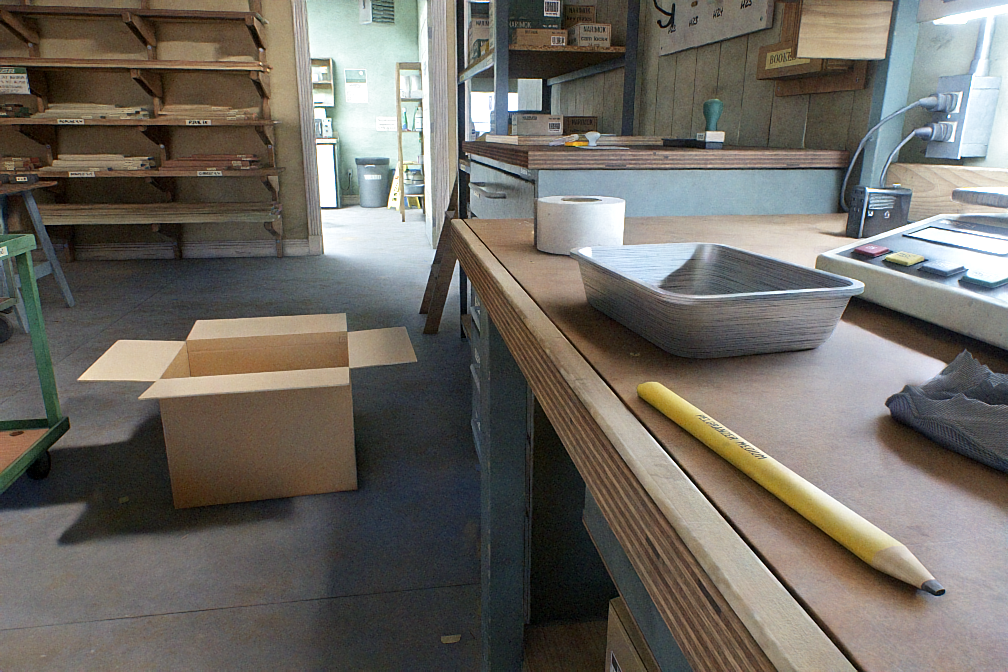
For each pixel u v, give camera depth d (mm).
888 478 270
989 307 417
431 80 5818
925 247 528
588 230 735
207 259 5728
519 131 2222
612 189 1153
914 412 310
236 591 1612
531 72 2904
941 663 176
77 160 5226
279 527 1872
